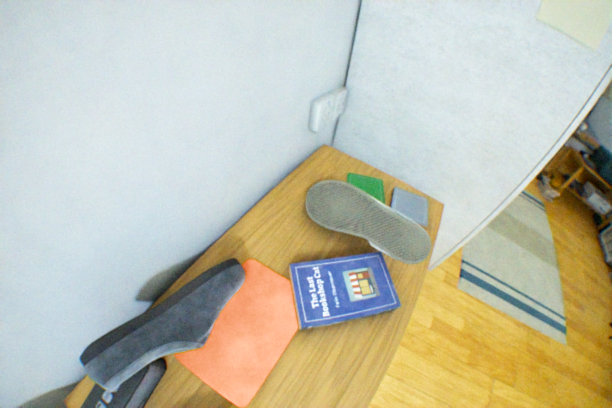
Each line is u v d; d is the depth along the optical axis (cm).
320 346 33.2
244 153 41.0
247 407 26.4
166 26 17.0
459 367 68.8
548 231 118.7
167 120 24.0
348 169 60.5
